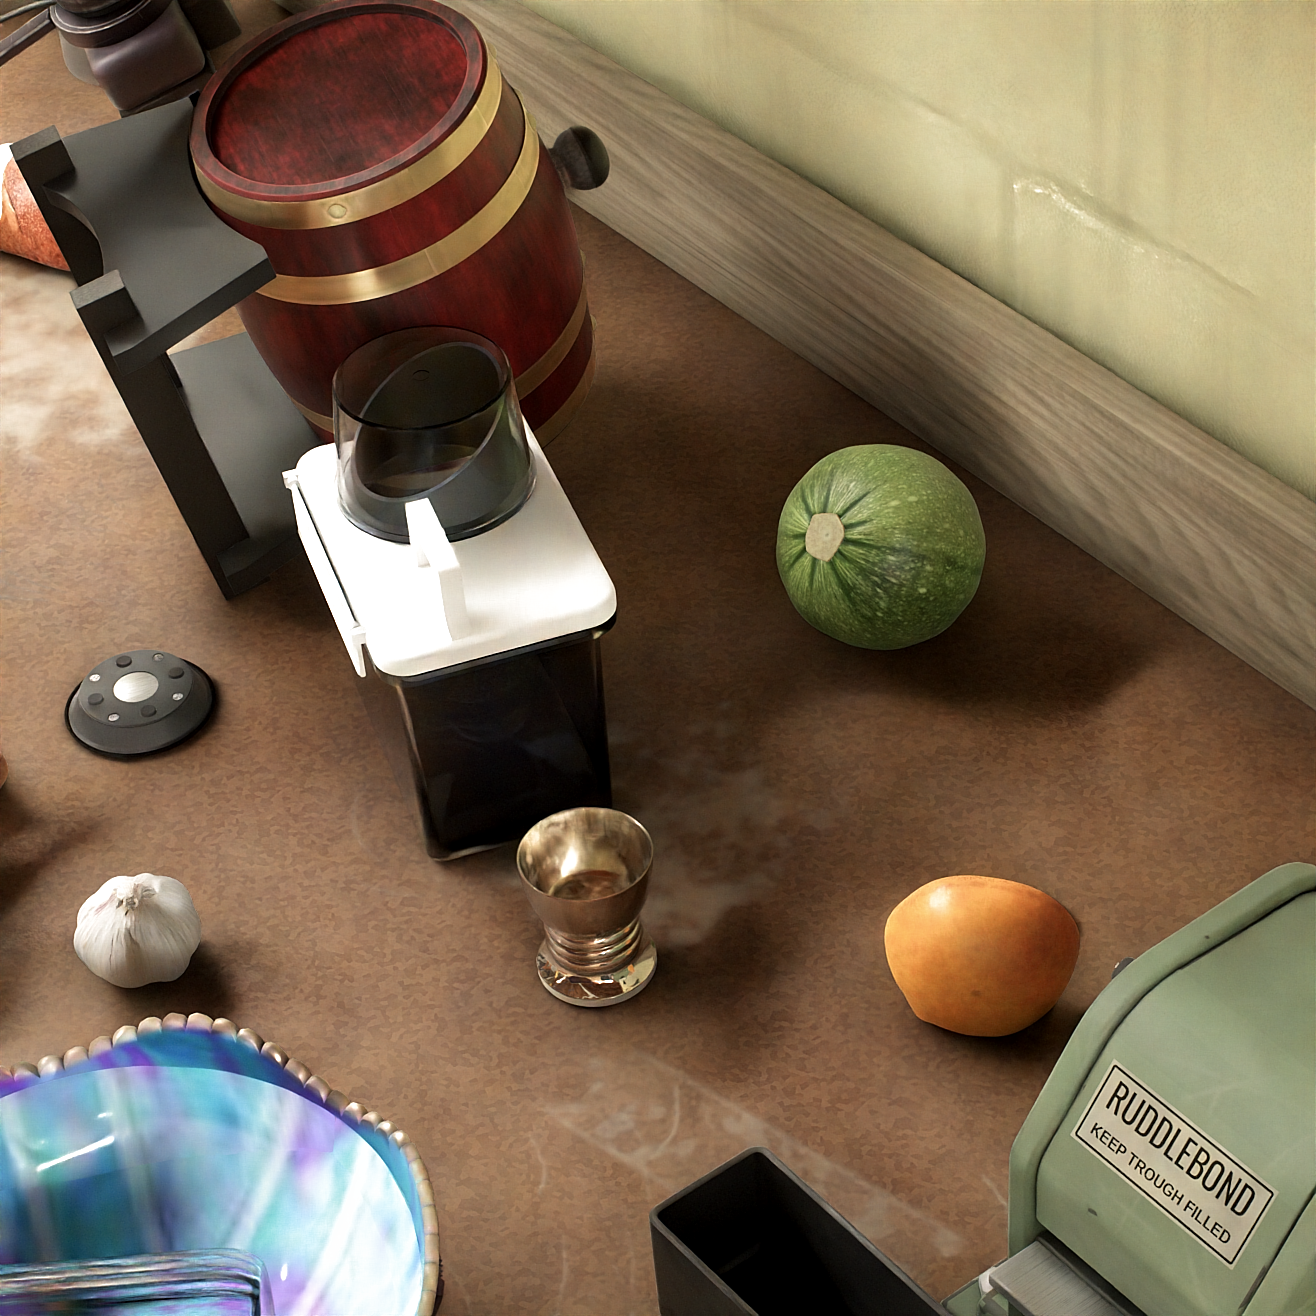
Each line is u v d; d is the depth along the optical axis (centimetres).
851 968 134.8
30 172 149.3
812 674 148.5
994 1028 130.1
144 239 145.5
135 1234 123.3
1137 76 140.0
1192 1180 105.0
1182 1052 106.6
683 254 171.1
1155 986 108.4
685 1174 127.2
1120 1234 107.1
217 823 143.6
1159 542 148.3
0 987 136.9
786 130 164.4
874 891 138.1
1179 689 146.2
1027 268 153.1
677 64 169.8
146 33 171.0
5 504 161.6
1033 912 127.9
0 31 197.0
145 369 144.2
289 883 140.5
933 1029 132.0
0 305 174.7
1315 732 143.6
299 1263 121.4
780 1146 128.0
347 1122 120.0
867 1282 118.0
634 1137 128.8
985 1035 130.7
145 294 143.0
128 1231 123.3
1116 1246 107.5
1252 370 142.9
